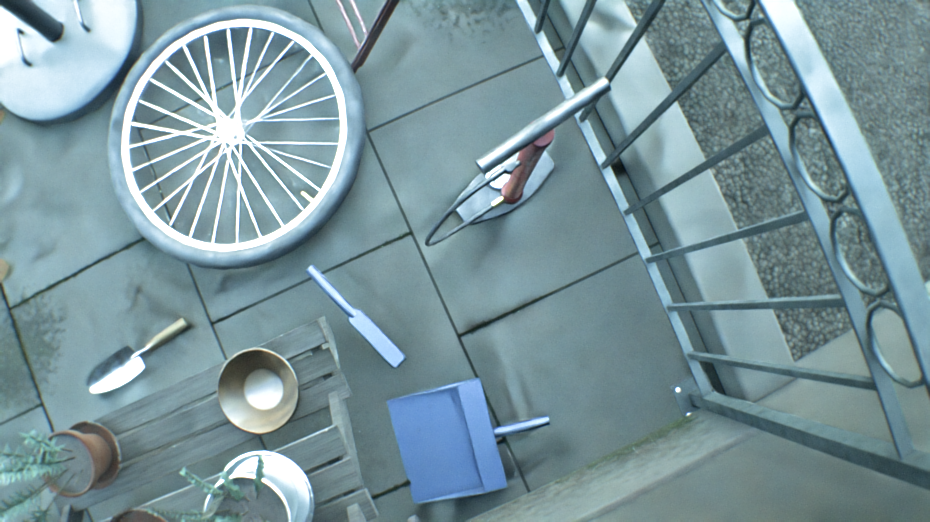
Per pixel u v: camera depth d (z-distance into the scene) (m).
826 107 0.629
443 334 1.556
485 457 1.479
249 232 1.574
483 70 1.605
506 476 1.530
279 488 0.970
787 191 1.607
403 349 1.553
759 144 1.617
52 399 1.541
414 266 1.568
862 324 0.733
